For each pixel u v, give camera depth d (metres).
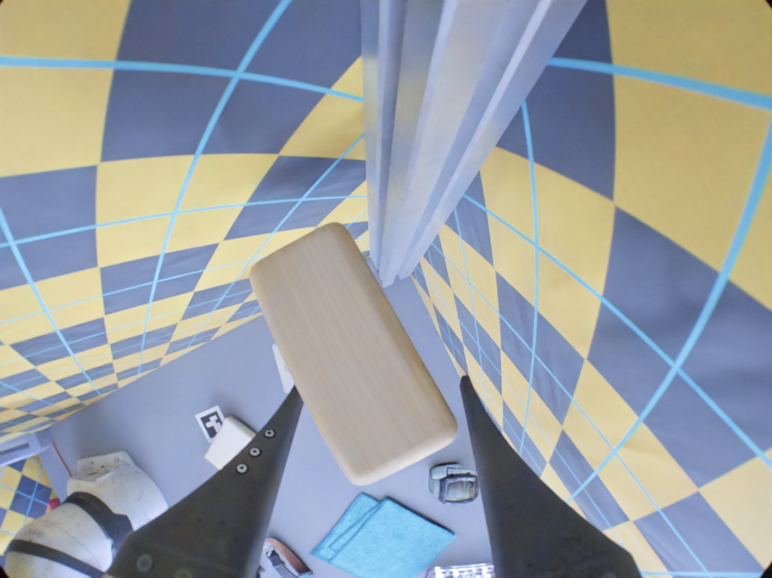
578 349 0.127
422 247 0.277
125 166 0.083
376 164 0.154
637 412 0.095
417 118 0.082
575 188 0.090
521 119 0.097
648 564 0.101
